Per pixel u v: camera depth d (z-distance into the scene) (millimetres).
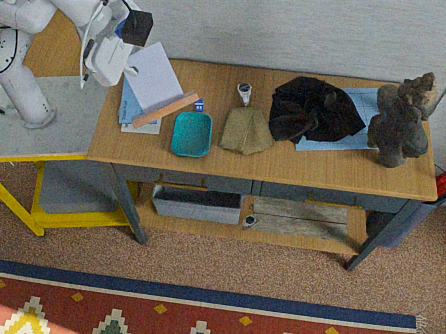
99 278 1866
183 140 1252
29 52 2483
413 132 1021
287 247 1942
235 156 1234
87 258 1913
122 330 1766
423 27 1177
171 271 1888
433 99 950
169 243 1947
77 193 1781
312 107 1311
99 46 885
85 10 837
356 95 1336
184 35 1331
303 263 1908
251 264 1904
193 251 1930
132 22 850
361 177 1205
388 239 1871
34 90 1274
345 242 1726
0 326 1764
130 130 1268
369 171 1214
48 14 852
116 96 1331
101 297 1828
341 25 1217
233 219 1706
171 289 1846
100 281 1860
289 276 1881
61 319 1784
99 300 1822
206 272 1886
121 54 931
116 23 913
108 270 1888
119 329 1768
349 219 1773
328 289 1855
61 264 1899
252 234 1739
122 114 1285
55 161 1852
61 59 2457
